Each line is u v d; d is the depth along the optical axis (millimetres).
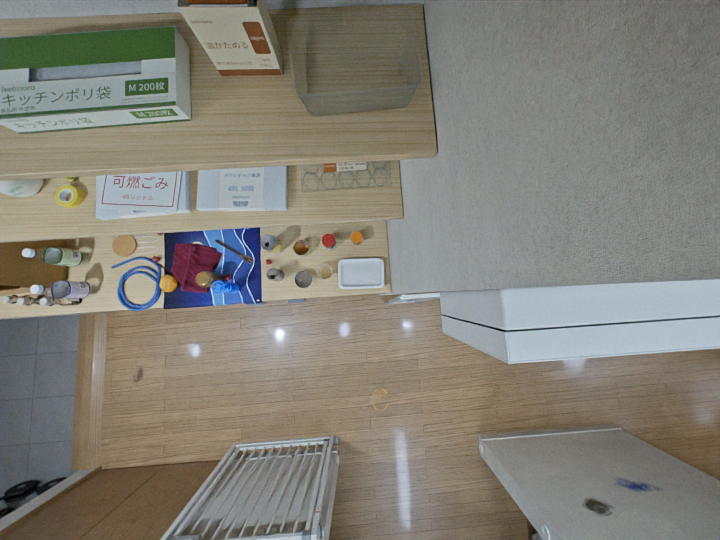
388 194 791
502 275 259
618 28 134
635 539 1133
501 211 254
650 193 124
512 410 2023
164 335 2038
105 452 1933
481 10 268
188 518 1350
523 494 1437
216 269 1231
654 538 1132
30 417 1951
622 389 2058
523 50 208
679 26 110
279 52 422
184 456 1940
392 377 2034
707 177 104
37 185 757
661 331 407
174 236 1245
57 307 1197
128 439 1946
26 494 1806
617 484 1441
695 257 109
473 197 313
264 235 1255
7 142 415
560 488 1440
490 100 261
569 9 163
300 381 2018
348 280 1234
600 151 148
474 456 1979
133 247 1227
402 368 2044
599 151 149
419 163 561
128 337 2031
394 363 2047
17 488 1814
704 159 105
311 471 1718
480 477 1963
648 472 1514
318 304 2088
